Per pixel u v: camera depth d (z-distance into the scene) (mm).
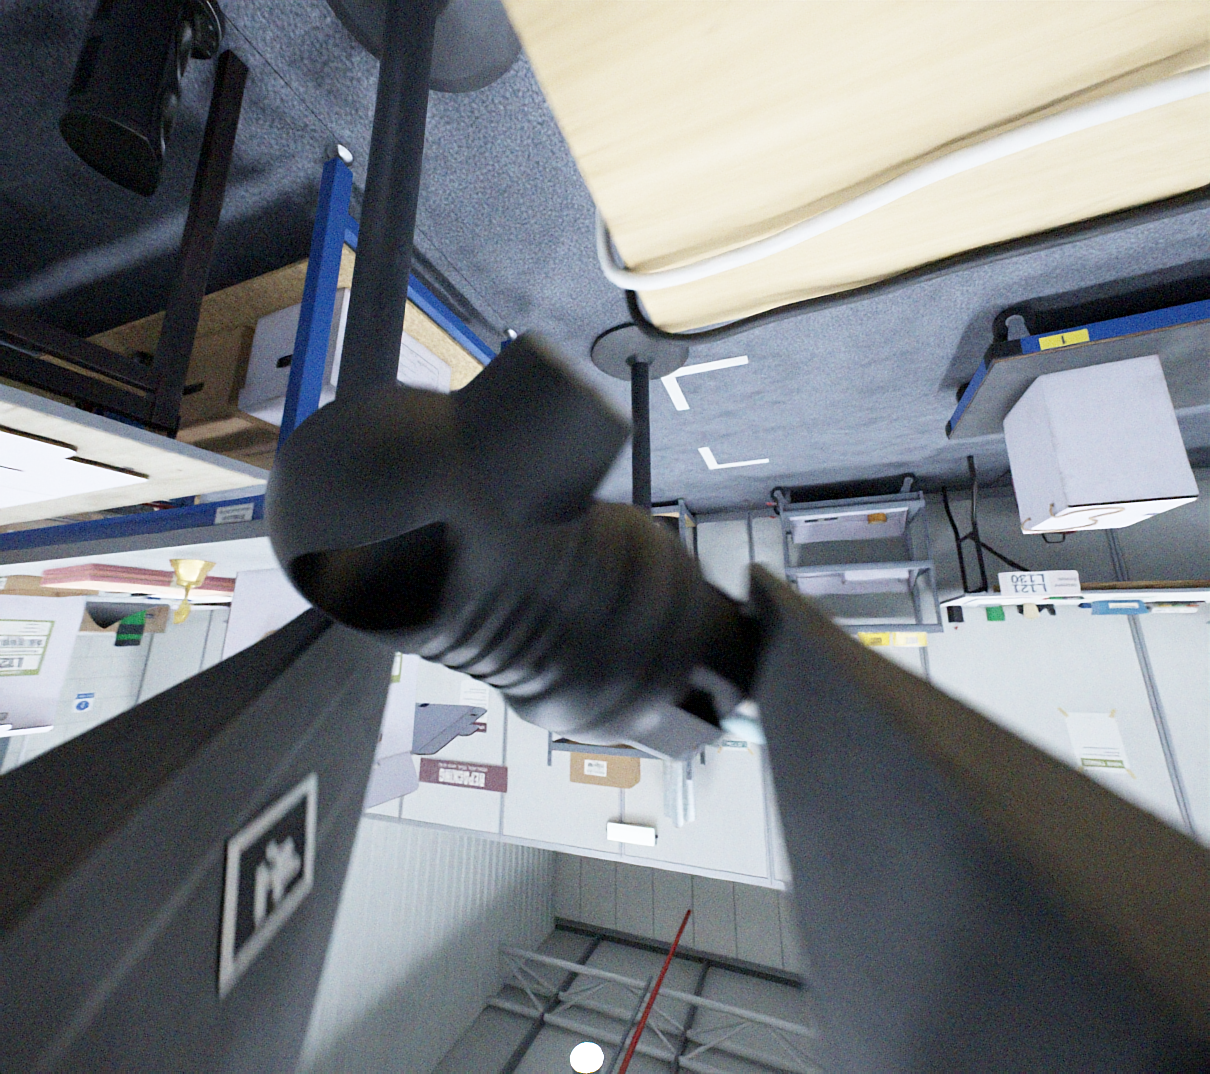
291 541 53
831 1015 65
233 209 1169
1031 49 145
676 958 12931
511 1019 10876
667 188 185
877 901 56
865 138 167
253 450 1464
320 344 926
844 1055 63
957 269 216
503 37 817
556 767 3801
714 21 137
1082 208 196
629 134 166
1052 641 2880
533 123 970
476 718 1312
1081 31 141
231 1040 52
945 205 193
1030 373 1482
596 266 1333
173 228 1226
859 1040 60
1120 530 2881
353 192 1119
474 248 1272
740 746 3356
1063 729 2782
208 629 5655
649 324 266
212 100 849
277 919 57
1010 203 192
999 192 188
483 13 785
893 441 2454
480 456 56
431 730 1272
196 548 876
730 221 199
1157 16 138
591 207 1153
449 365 1484
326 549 51
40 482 749
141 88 695
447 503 53
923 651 3091
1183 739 2614
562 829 3680
